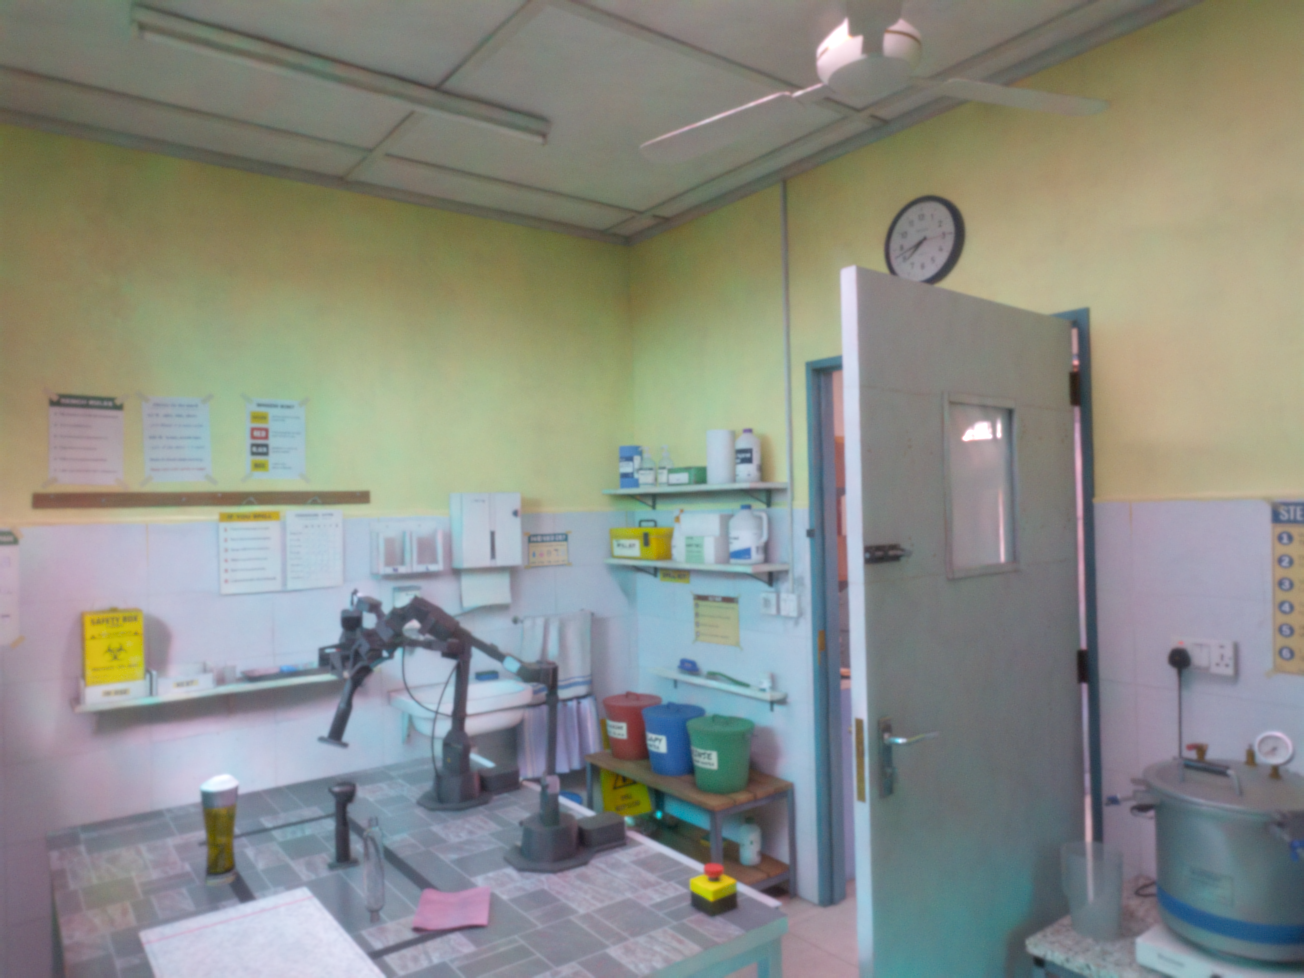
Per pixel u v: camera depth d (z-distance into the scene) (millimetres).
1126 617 2447
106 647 2827
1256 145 2195
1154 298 2390
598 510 4158
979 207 2804
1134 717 2433
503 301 3896
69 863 2078
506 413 3892
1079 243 2550
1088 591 2529
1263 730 2187
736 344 3716
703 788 3344
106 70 2589
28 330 2857
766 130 3106
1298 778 1888
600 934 1674
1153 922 2138
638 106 2898
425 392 3669
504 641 3849
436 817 2335
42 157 2890
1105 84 2488
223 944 1659
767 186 3542
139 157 3058
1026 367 2366
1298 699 2128
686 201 3811
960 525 2170
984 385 2224
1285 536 2144
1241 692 2225
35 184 2876
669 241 4068
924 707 2021
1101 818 2507
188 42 2321
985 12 2385
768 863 3456
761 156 3326
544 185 3585
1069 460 2516
